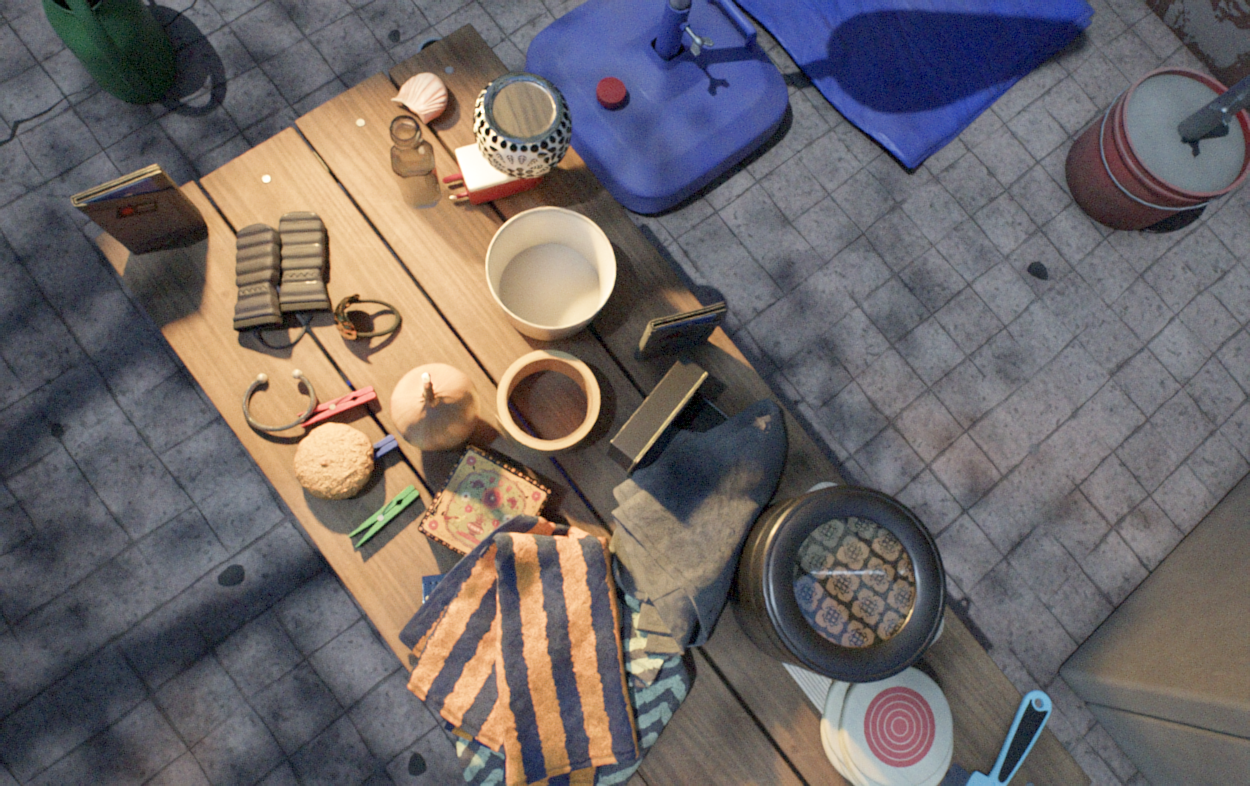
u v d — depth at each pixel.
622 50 1.521
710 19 1.574
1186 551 1.524
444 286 0.827
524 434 0.755
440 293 0.825
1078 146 1.701
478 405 0.746
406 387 0.718
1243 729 1.124
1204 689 1.170
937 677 0.800
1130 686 1.302
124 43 1.382
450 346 0.814
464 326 0.820
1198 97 1.591
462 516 0.737
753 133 1.560
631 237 0.866
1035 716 0.794
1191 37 1.834
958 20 1.785
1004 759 0.781
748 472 0.769
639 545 0.751
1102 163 1.616
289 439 0.774
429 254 0.833
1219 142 1.571
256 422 0.767
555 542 0.722
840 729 0.728
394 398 0.726
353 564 0.756
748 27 1.533
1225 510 1.555
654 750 0.752
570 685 0.709
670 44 1.444
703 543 0.743
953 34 1.774
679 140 1.505
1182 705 1.211
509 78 0.751
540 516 0.787
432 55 0.885
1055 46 1.802
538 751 0.702
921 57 1.750
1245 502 1.530
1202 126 1.511
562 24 1.548
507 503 0.745
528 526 0.730
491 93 0.746
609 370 0.829
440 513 0.736
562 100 0.756
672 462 0.766
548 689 0.705
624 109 1.504
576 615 0.711
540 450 0.762
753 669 0.779
